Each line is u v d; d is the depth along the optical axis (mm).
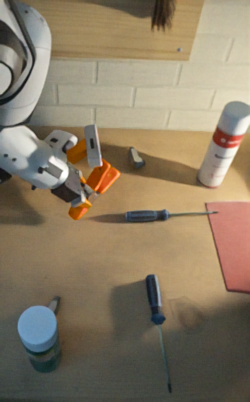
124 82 994
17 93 462
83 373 691
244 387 678
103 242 868
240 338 733
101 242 868
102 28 858
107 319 755
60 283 803
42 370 668
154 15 766
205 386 679
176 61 938
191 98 1025
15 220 905
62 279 809
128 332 739
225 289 797
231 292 793
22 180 986
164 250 856
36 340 546
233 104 810
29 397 665
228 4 823
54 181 738
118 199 948
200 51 914
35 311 573
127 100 1040
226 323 751
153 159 1038
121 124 1110
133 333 737
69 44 893
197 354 713
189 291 794
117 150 1059
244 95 1010
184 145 1074
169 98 1028
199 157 1044
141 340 729
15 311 763
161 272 821
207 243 869
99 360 705
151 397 667
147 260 839
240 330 743
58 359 665
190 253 852
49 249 855
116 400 663
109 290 794
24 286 798
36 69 464
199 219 911
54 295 786
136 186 976
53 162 720
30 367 697
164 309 769
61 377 686
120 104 1052
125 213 921
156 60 938
